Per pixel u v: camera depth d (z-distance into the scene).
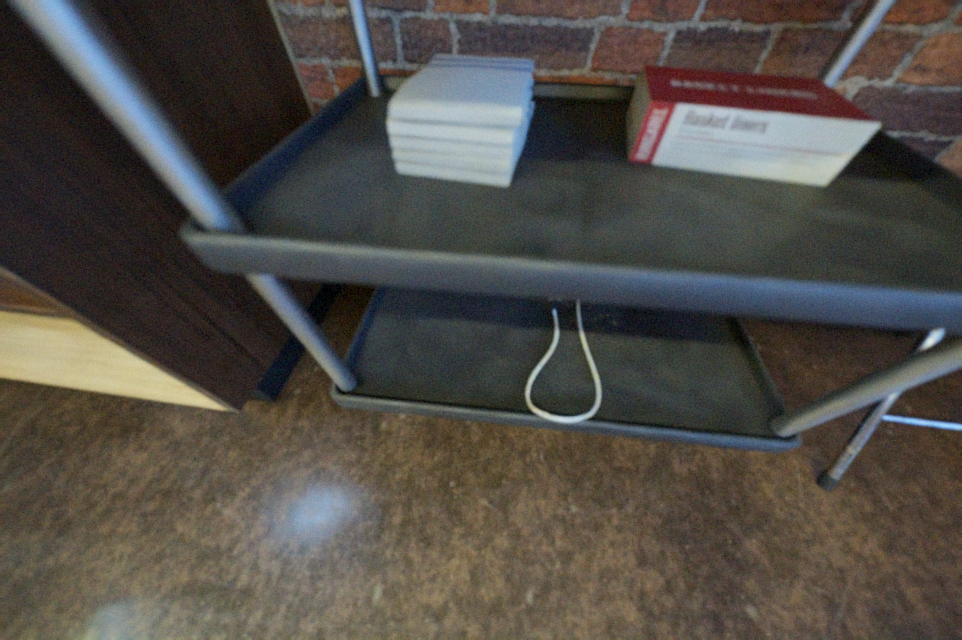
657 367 0.608
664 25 0.521
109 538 0.548
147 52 0.390
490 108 0.319
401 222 0.321
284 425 0.675
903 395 0.735
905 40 0.497
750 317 0.879
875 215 0.338
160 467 0.621
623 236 0.310
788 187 0.373
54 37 0.175
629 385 0.583
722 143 0.370
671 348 0.636
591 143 0.444
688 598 0.507
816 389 0.742
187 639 0.472
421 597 0.504
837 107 0.351
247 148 0.543
